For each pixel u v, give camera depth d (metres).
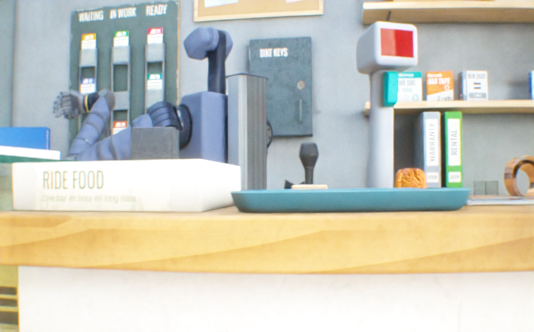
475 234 0.416
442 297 0.496
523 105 2.218
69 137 2.744
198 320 0.528
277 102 2.524
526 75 2.445
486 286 0.490
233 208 0.582
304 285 0.514
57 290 0.550
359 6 2.564
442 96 2.356
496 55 2.468
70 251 0.464
